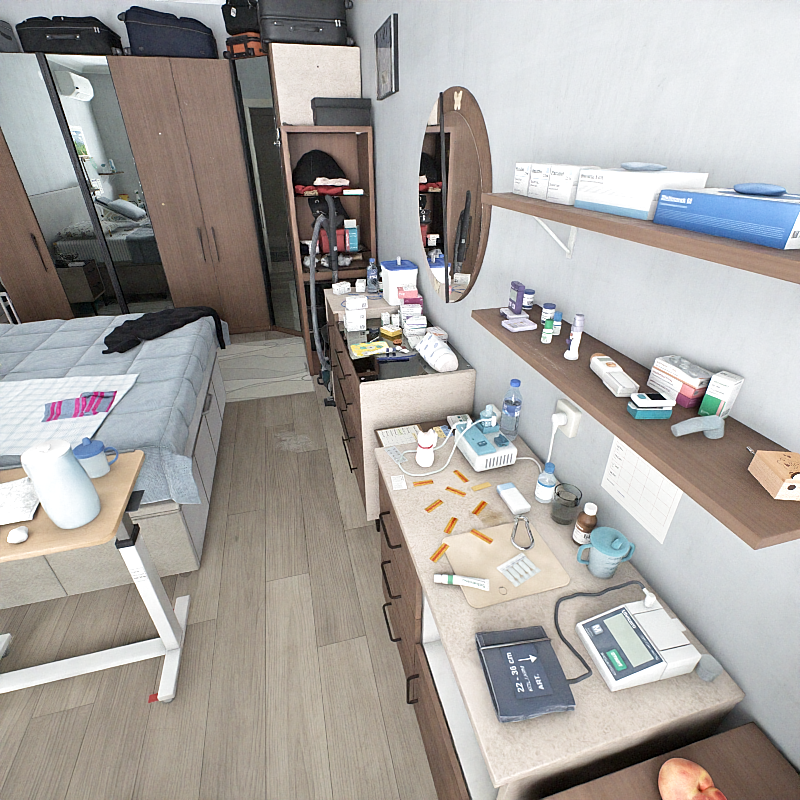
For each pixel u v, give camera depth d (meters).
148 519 1.686
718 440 0.713
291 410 3.204
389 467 1.367
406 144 2.347
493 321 1.199
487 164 1.477
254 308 4.410
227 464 2.663
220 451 2.777
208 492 2.229
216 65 3.424
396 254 2.850
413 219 2.403
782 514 0.570
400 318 2.263
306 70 3.006
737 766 0.739
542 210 0.881
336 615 1.803
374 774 1.346
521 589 0.984
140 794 1.307
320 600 1.863
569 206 0.874
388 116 2.607
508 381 1.577
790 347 0.670
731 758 0.749
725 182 0.732
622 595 0.975
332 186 3.158
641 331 0.950
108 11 3.528
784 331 0.675
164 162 3.641
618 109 0.930
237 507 2.345
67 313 4.007
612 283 1.014
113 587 1.922
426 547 1.094
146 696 1.540
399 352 1.979
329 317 2.610
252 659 1.649
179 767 1.363
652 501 0.983
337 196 3.294
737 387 0.735
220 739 1.427
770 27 0.639
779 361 0.688
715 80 0.726
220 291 4.249
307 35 2.929
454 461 1.392
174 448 1.602
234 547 2.111
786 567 0.719
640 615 0.873
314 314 2.970
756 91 0.668
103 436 1.590
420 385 1.780
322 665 1.629
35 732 1.446
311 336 3.512
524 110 1.260
